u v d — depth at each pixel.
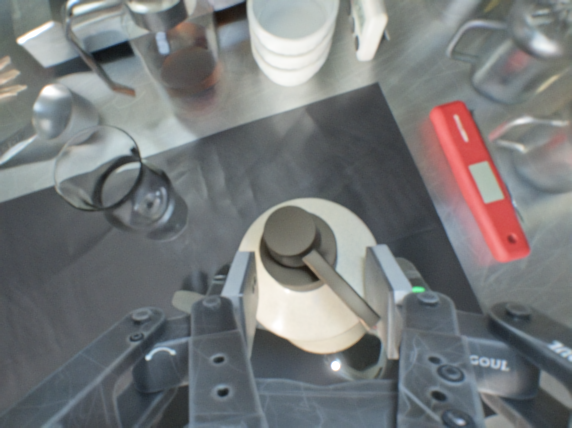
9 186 0.403
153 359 0.100
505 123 0.313
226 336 0.083
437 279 0.338
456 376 0.065
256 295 0.143
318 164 0.375
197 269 0.361
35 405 0.076
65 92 0.389
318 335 0.164
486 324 0.093
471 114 0.364
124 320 0.103
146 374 0.101
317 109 0.390
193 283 0.358
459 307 0.331
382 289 0.115
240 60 0.413
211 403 0.065
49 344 0.357
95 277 0.369
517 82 0.338
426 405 0.061
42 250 0.381
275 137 0.387
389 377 0.323
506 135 0.365
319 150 0.378
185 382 0.104
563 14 0.289
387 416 0.066
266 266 0.149
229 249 0.363
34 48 0.391
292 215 0.132
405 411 0.060
